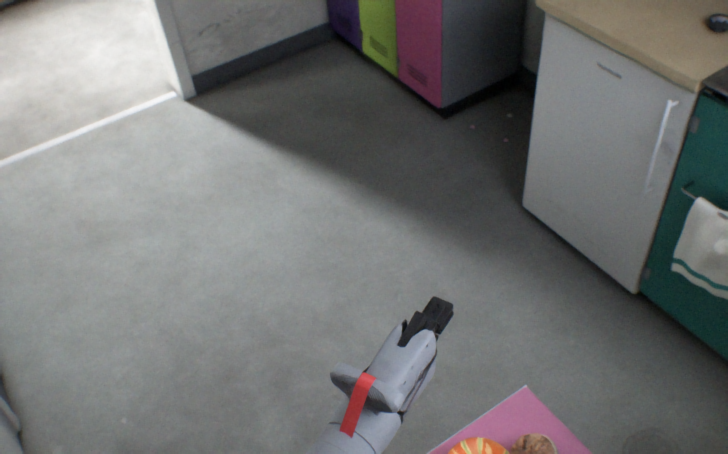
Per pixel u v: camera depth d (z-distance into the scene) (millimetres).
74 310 2550
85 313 2537
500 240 2653
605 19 1985
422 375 892
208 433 2174
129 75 3608
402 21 3044
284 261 2649
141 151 3167
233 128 3241
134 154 3155
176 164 3087
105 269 2680
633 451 2046
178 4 3139
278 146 3129
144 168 3083
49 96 3522
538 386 2213
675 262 2055
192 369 2341
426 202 2821
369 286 2539
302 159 3056
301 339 2396
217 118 3303
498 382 2232
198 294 2564
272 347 2381
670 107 1857
